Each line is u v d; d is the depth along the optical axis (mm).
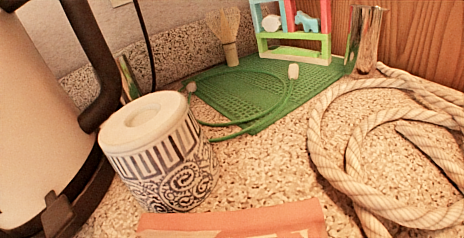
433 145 84
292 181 117
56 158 107
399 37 197
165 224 92
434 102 113
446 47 137
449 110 94
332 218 87
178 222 92
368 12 149
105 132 102
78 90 254
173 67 332
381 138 121
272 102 201
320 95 196
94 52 127
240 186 124
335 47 319
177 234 79
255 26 309
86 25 115
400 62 213
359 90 185
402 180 86
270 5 403
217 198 120
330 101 173
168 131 93
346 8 255
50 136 106
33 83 98
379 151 112
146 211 117
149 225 92
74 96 253
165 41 304
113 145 86
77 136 134
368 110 153
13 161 77
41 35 197
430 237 52
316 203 83
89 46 123
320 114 154
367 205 70
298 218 79
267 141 156
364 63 187
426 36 158
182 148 101
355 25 172
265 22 293
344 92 183
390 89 170
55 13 197
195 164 110
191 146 107
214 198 120
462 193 57
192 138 109
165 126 91
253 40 398
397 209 59
